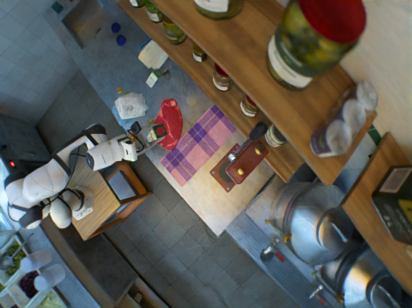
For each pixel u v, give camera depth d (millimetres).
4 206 1287
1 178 1304
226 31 540
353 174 870
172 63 1363
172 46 893
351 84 530
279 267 1587
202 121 1332
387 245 493
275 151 857
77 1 1419
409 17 307
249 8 547
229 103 872
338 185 1082
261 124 570
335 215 780
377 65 426
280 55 428
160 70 1360
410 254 477
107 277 1591
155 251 2141
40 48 1633
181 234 2157
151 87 1348
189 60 887
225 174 1288
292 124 521
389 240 494
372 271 803
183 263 2132
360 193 506
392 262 489
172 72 1358
